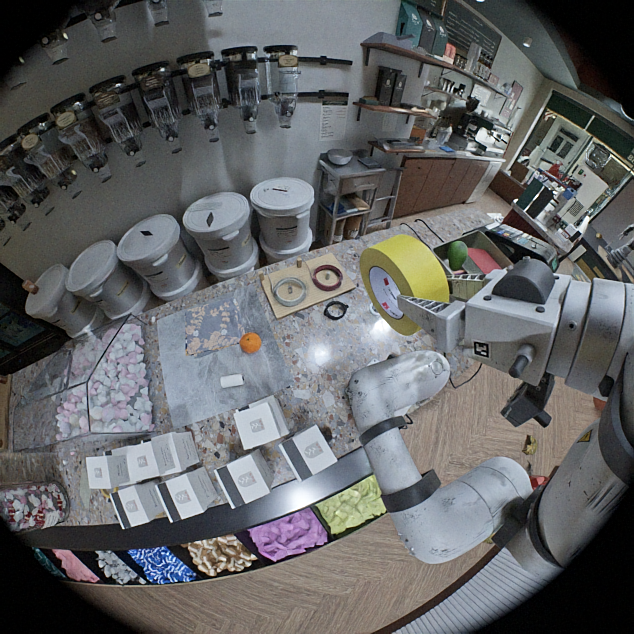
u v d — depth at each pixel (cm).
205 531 30.9
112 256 95.4
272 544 35.0
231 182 124.8
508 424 115.0
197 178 111.5
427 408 128.3
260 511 35.1
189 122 82.7
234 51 52.7
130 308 119.6
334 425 46.1
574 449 6.4
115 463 27.2
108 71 42.6
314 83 89.2
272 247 148.1
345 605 55.1
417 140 165.0
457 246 53.7
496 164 213.1
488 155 199.9
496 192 319.0
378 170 130.5
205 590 56.8
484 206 282.3
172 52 50.5
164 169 96.6
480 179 231.8
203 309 61.3
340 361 54.8
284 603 56.5
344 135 126.5
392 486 16.4
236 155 111.0
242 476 32.2
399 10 53.8
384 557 74.5
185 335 57.3
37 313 74.1
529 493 10.6
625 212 99.4
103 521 25.9
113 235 109.1
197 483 32.7
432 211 254.8
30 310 74.1
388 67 86.6
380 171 131.7
